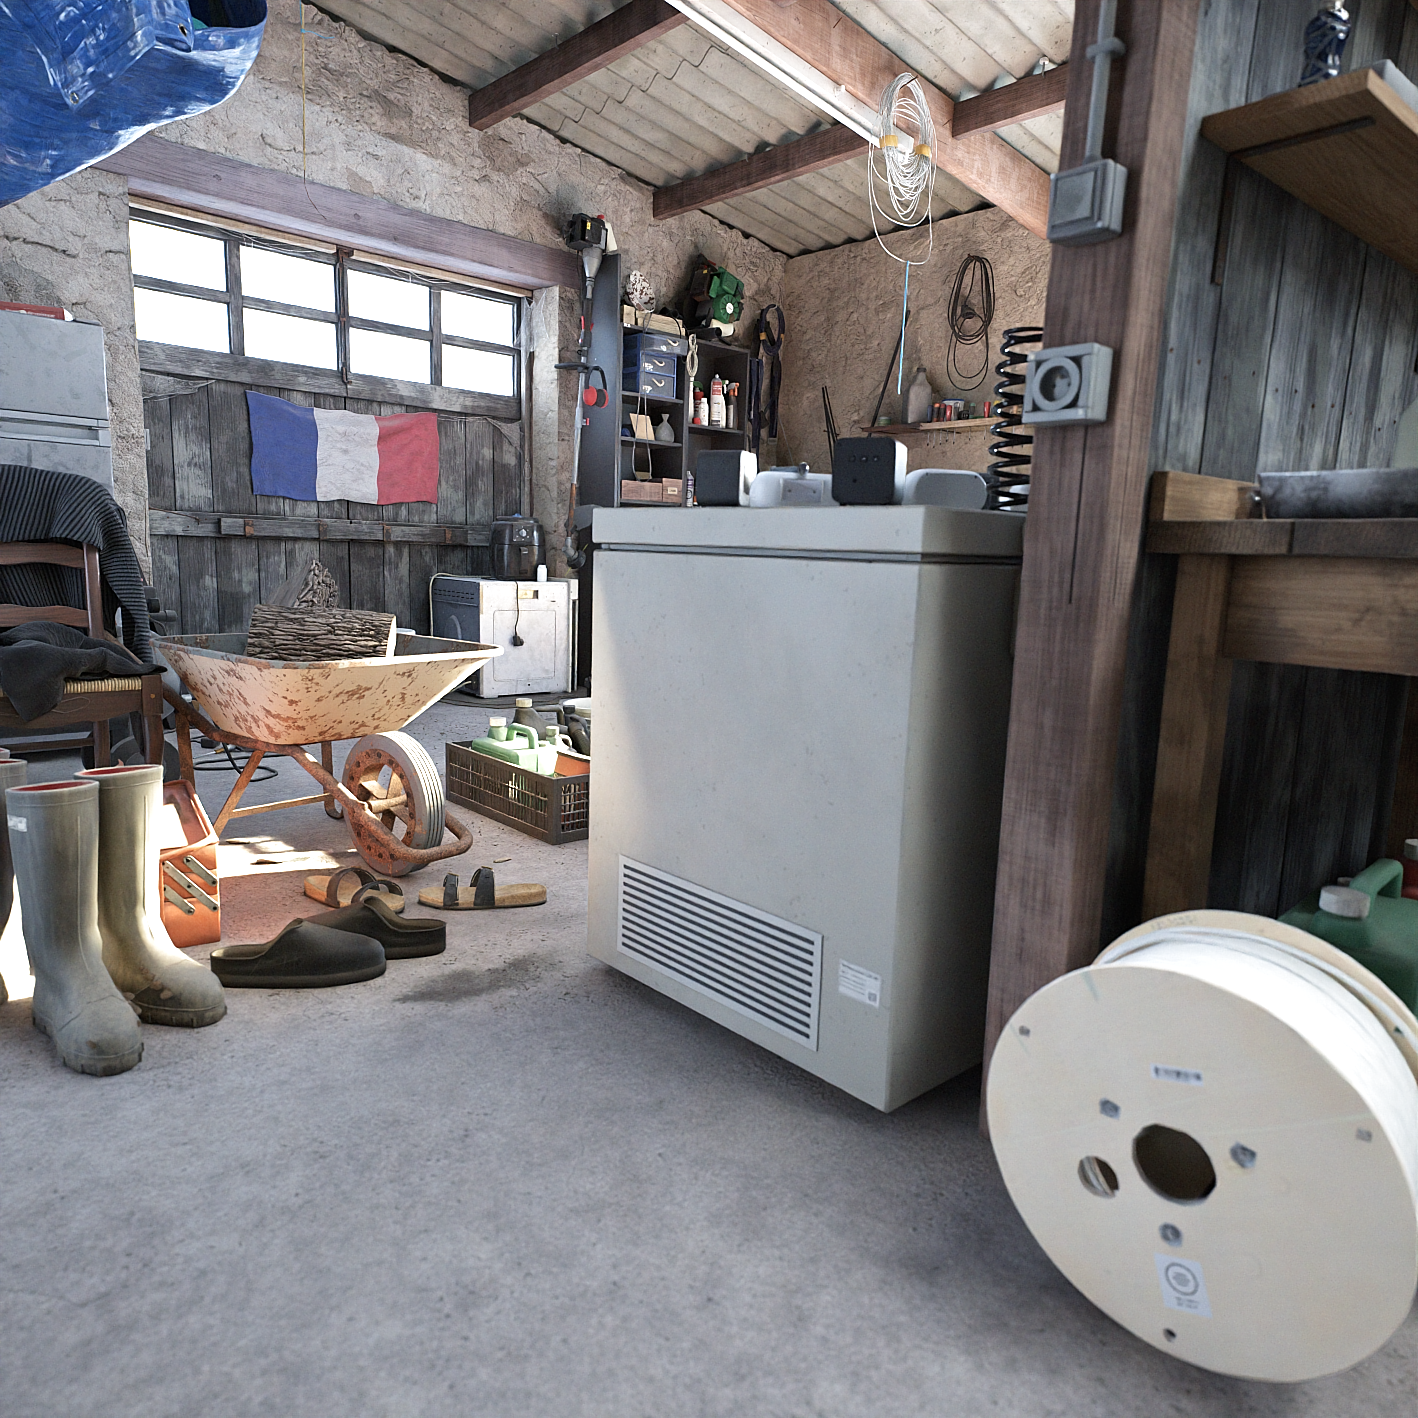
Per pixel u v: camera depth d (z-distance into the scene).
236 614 4.879
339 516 5.141
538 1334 1.063
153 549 4.610
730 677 1.591
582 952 2.031
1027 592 1.317
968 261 5.457
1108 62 1.178
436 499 5.455
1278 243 1.450
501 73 4.785
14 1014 1.720
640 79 4.664
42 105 2.579
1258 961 1.115
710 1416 0.973
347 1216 1.234
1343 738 1.957
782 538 1.487
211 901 2.007
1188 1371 1.053
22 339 3.298
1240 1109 1.001
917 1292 1.140
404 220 4.807
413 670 2.379
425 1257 1.169
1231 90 1.294
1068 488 1.266
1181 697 1.344
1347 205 1.493
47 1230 1.204
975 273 5.509
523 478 5.738
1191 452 1.369
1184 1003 1.026
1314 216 1.516
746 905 1.602
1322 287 1.580
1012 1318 1.110
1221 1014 1.004
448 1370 1.016
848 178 5.365
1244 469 1.487
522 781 2.834
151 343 4.478
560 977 1.912
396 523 5.310
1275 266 1.455
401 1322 1.074
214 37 2.345
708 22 3.606
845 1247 1.207
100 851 1.712
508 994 1.835
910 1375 1.029
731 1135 1.422
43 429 3.388
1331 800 1.961
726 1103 1.502
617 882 1.853
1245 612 1.297
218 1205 1.250
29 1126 1.406
